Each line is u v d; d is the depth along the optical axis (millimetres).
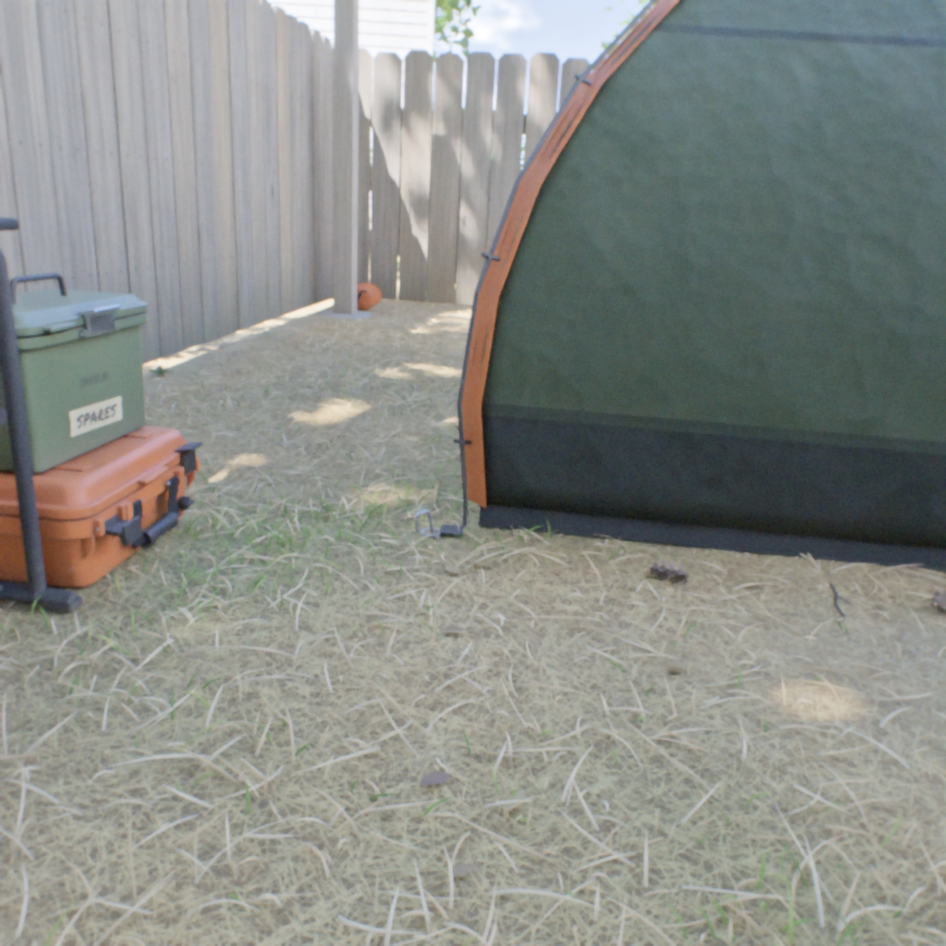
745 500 1341
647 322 1280
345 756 810
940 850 752
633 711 928
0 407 978
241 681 934
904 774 850
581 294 1285
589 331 1291
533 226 1286
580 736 880
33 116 1839
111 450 1219
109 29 2100
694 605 1185
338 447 1815
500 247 1307
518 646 1053
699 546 1390
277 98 3230
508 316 1301
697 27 1332
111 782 776
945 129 1253
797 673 1023
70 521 1071
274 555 1274
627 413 1313
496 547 1353
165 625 1041
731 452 1312
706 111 1285
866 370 1254
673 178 1273
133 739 840
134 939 599
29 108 1824
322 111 3767
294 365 2627
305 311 3924
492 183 4060
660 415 1308
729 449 1311
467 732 878
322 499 1460
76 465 1136
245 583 1178
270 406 2118
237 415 2062
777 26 1326
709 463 1324
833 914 674
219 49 2706
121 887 658
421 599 1140
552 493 1383
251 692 927
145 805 748
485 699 937
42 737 816
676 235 1269
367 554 1297
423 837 728
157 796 761
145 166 2320
